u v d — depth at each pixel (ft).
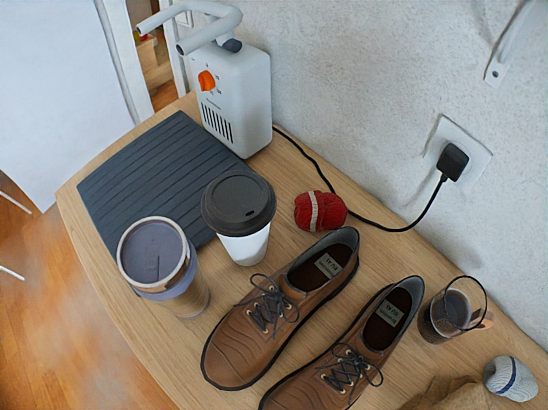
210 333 1.434
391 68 1.208
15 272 4.341
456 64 0.941
